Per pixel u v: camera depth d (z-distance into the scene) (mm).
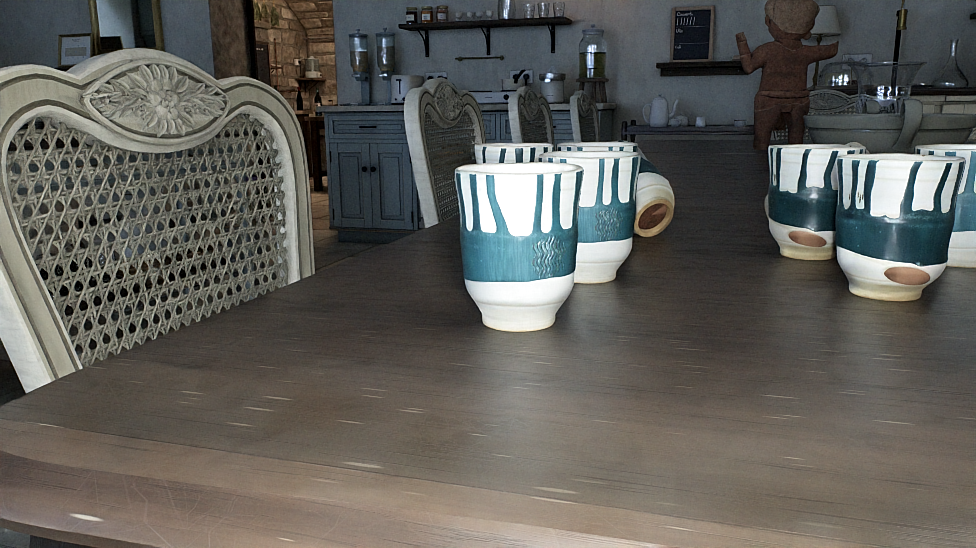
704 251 718
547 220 443
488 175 436
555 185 438
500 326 470
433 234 829
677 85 4677
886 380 380
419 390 373
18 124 545
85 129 611
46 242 571
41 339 545
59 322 562
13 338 536
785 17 2185
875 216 513
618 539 243
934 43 4230
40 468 298
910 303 525
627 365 406
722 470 288
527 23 4706
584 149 716
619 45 4730
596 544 243
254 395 368
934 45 4232
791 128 2283
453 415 342
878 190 509
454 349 435
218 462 299
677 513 258
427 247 752
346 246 4934
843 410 344
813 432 321
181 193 722
